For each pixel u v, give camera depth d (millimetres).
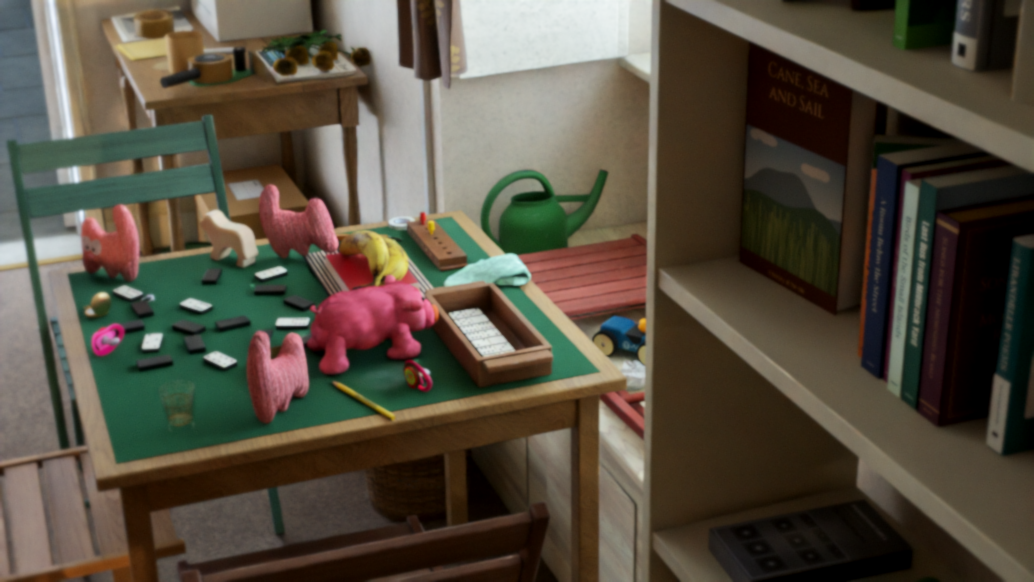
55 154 3001
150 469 1947
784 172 1460
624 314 3006
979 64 1108
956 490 1141
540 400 2122
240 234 2539
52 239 4679
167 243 4601
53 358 2971
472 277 2477
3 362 3879
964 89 1071
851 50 1176
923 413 1247
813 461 1726
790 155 1446
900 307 1257
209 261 2590
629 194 3450
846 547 1594
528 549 1728
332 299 2196
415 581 1721
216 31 4008
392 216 3737
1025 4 1015
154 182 3061
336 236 2629
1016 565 1052
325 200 4467
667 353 1596
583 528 2272
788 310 1449
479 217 3334
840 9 1303
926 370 1233
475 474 3319
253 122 3646
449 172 3268
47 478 2413
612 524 2592
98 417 2077
